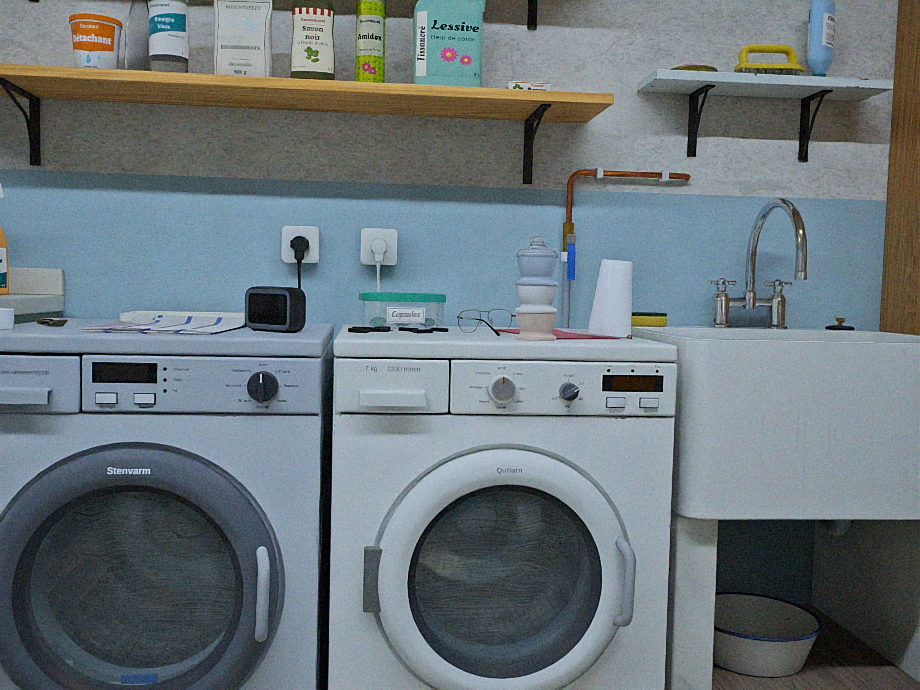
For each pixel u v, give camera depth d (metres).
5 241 1.908
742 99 2.181
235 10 1.917
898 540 1.911
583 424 1.570
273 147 2.076
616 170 2.161
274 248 2.091
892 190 2.205
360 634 1.554
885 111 2.219
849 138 2.214
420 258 2.127
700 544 1.672
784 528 2.262
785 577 2.270
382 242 2.047
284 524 1.514
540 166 2.141
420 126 2.107
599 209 2.162
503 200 2.138
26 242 2.035
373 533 1.545
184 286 2.076
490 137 2.125
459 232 2.132
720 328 2.085
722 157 2.185
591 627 1.558
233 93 1.899
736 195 2.194
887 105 2.218
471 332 1.832
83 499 1.454
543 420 1.563
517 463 1.525
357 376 1.520
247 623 1.478
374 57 1.938
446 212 2.126
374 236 2.071
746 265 2.153
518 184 2.139
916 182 2.110
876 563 1.990
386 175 2.106
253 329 1.702
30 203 2.031
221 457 1.496
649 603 1.603
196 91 1.889
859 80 2.062
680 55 2.159
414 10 1.954
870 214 2.232
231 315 2.053
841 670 1.877
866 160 2.222
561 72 2.132
